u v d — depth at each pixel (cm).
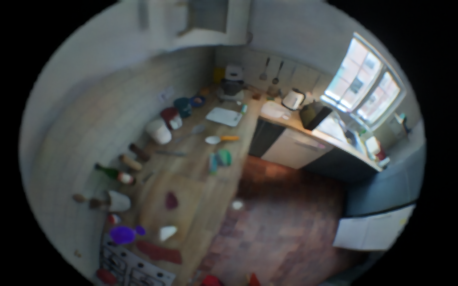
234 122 75.0
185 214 42.8
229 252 89.0
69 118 13.8
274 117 83.9
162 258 26.1
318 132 79.4
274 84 96.7
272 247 90.7
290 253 80.4
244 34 48.9
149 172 54.6
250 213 120.5
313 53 48.3
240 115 79.5
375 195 50.4
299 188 138.3
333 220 100.7
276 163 160.3
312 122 68.9
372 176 70.9
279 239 97.1
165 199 45.8
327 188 135.6
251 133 72.6
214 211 46.3
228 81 89.4
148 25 6.0
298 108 97.0
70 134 16.2
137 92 41.4
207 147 65.2
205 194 50.7
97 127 28.5
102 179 35.8
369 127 75.6
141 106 48.9
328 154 93.9
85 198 21.6
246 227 109.9
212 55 82.6
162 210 42.6
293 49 54.8
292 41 46.7
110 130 36.1
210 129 72.9
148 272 18.4
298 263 64.7
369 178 76.4
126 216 38.7
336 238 73.1
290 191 136.3
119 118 38.7
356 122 82.1
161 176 52.0
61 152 12.8
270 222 112.7
